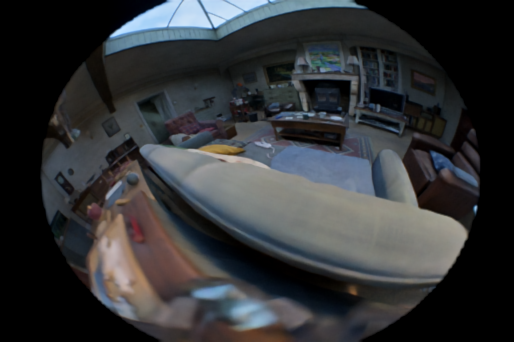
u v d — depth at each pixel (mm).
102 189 1488
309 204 148
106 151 1616
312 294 213
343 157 802
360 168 677
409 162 725
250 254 774
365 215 113
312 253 106
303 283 403
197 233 410
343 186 613
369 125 2137
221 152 891
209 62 2668
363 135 1793
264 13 539
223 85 3983
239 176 218
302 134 1807
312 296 189
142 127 2388
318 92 2660
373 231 94
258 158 984
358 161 732
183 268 108
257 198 172
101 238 124
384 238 82
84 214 1034
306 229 123
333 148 1621
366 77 1680
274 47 2068
